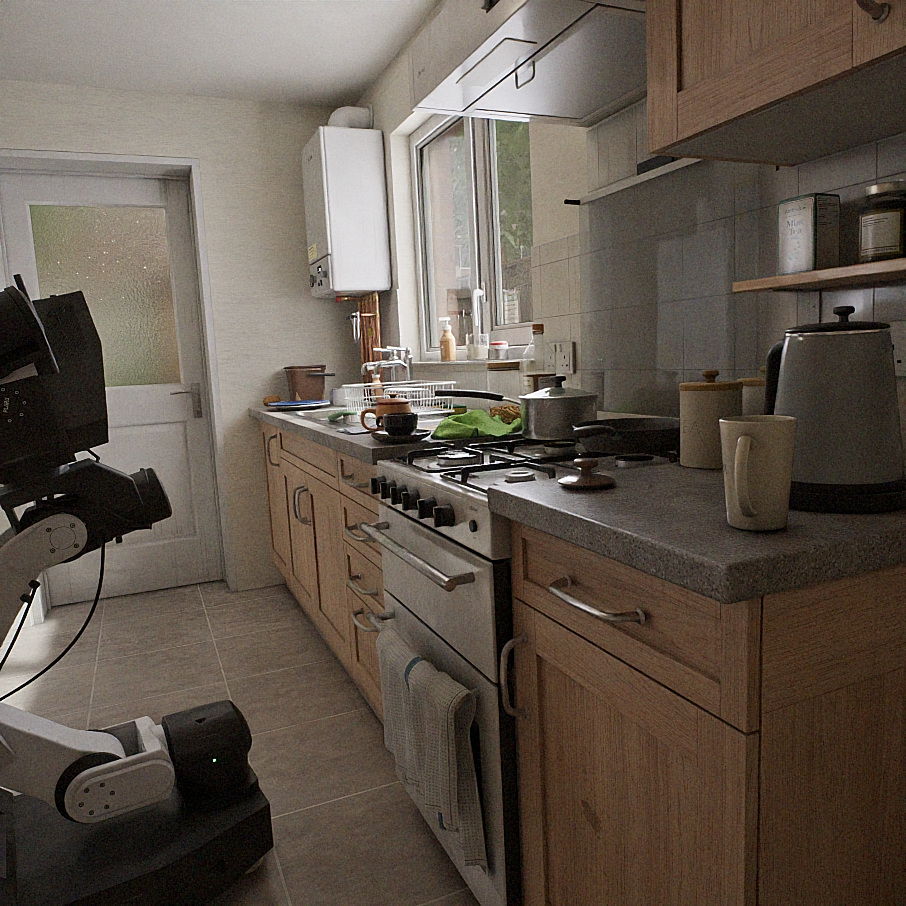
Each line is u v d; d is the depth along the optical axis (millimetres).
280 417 2801
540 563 1095
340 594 2333
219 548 3789
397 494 1503
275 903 1502
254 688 2517
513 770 1234
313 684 2527
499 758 1206
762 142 1116
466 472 1295
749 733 729
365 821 1760
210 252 3404
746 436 753
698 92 1044
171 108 3273
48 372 1320
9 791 1649
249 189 3445
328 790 1895
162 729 1568
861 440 842
